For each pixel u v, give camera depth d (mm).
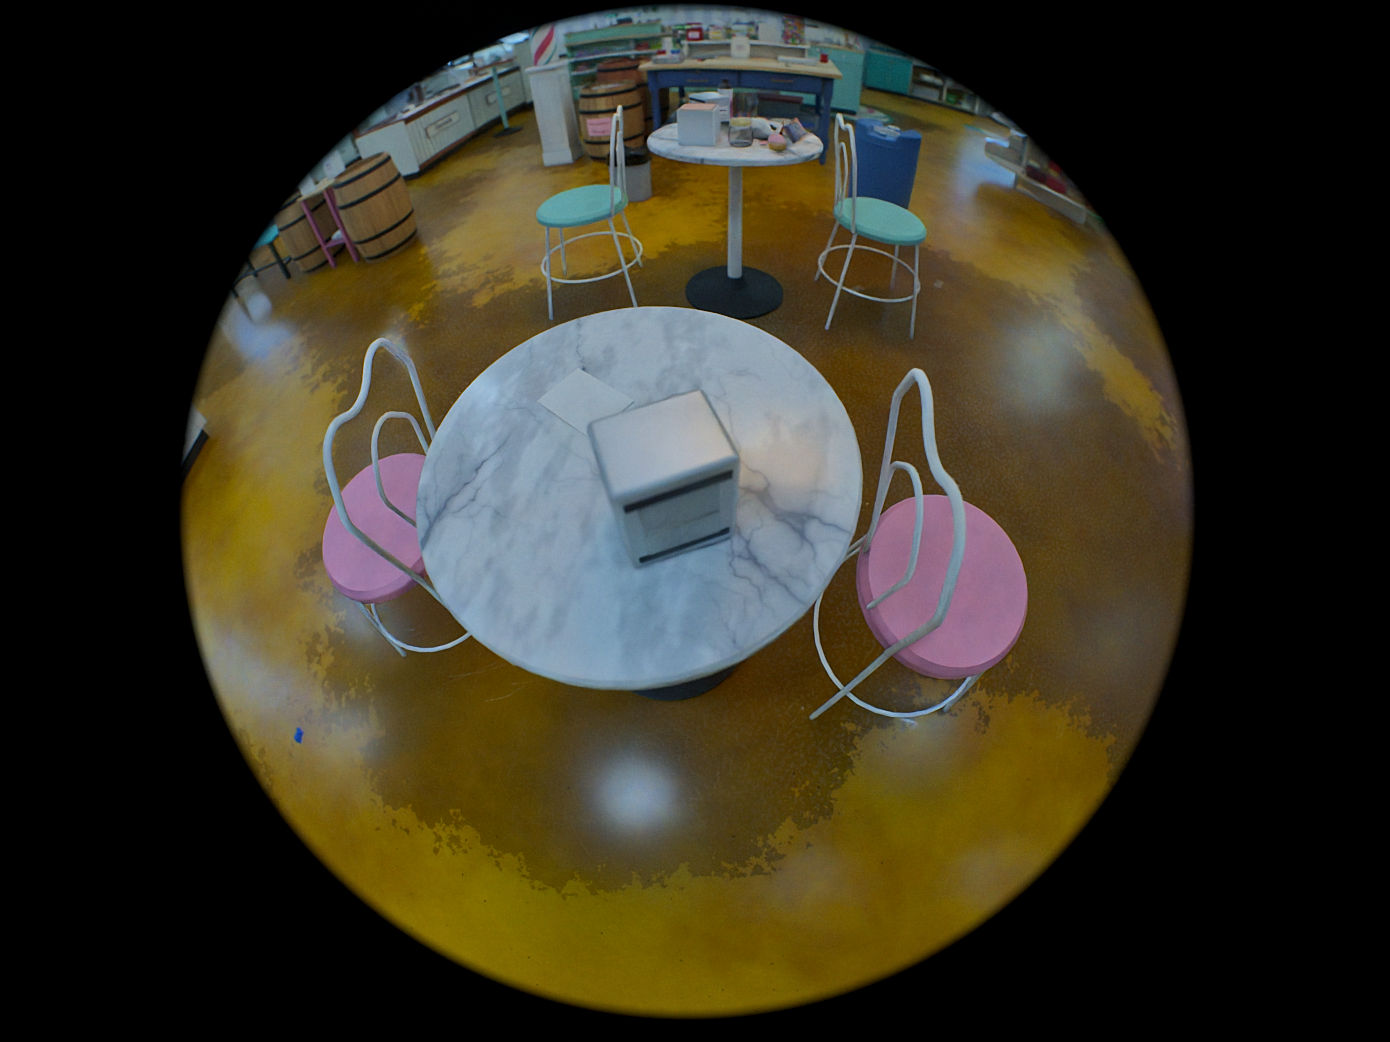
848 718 1124
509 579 554
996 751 1025
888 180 1940
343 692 1175
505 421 680
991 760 1015
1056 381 1710
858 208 1543
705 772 1079
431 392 1787
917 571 815
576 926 865
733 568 551
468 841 975
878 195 2037
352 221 2198
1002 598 774
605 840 993
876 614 785
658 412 474
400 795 1027
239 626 1275
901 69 4687
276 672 1193
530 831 1000
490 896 896
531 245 2357
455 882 908
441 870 923
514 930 847
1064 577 1260
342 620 1298
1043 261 2302
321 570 1393
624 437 460
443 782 1057
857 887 889
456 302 2121
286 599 1335
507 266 2255
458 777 1067
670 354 732
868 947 791
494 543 579
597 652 508
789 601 528
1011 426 1578
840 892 887
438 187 3244
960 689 945
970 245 2312
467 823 1002
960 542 441
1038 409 1623
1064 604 1214
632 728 1142
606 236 2335
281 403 1893
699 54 2641
